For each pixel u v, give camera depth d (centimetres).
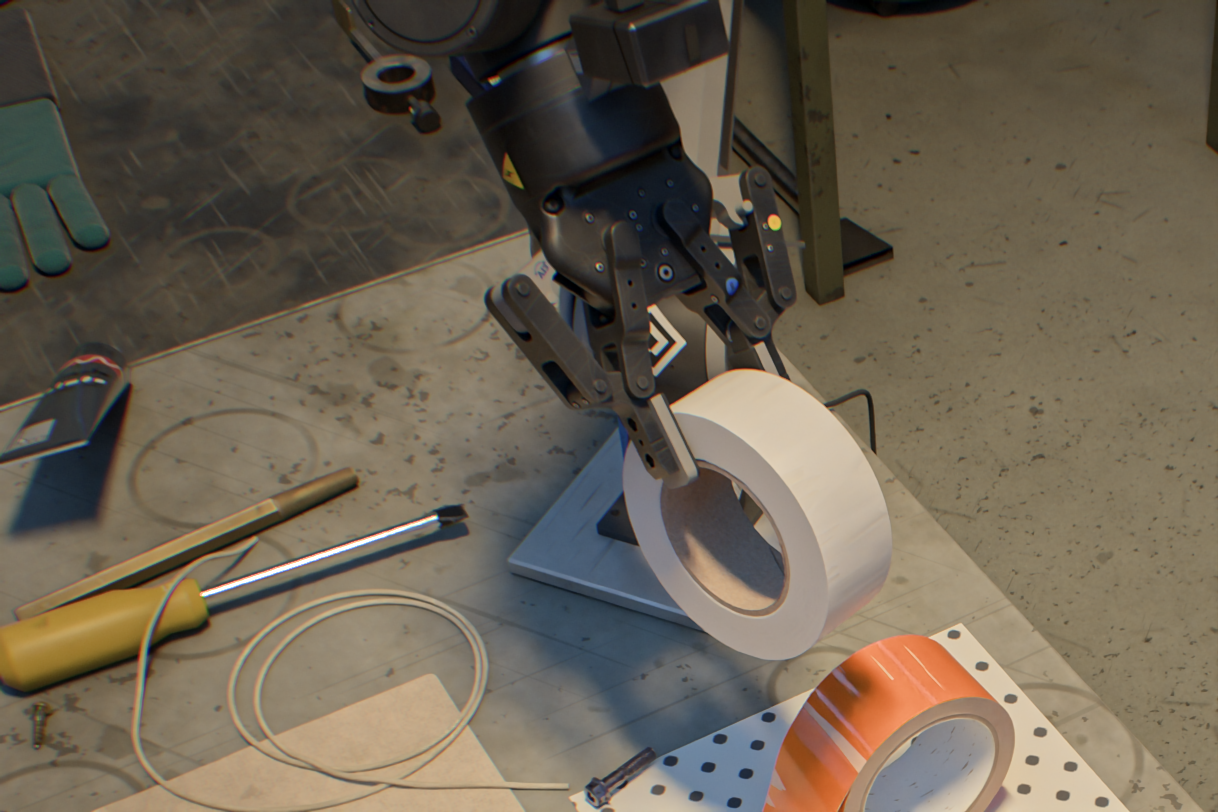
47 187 147.1
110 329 138.8
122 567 122.1
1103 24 340.9
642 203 90.5
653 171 90.8
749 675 118.8
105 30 163.0
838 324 289.3
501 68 88.3
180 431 132.1
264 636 120.4
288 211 147.6
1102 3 345.1
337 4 161.7
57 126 151.3
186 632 120.7
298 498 126.3
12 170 147.5
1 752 114.6
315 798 112.5
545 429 132.5
